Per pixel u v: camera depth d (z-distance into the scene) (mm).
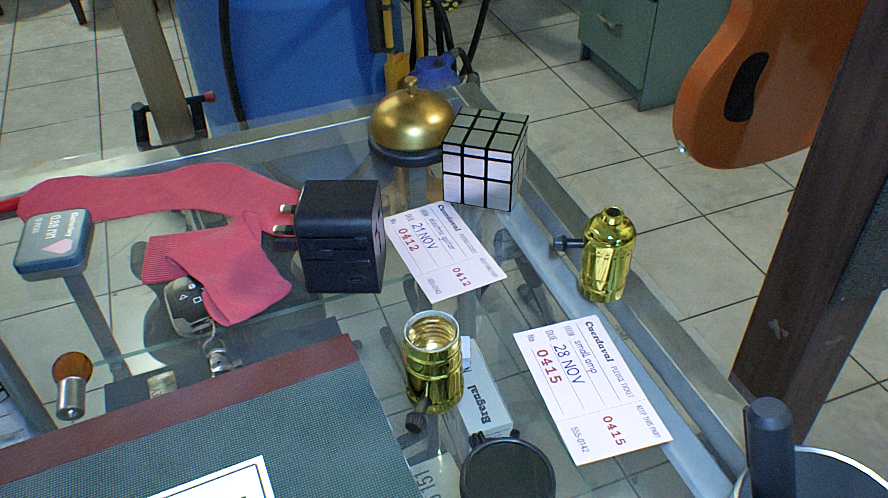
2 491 386
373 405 420
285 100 1646
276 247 519
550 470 390
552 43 2776
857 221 926
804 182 994
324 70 1620
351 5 1568
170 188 620
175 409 421
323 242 483
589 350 477
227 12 1496
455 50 1715
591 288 503
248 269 533
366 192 491
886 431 1470
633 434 428
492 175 567
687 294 1769
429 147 626
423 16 1727
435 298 515
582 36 2574
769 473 290
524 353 477
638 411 440
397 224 579
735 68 978
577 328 492
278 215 588
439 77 1634
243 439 405
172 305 504
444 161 572
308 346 454
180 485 385
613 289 500
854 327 1093
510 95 2496
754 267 1833
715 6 2232
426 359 394
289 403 423
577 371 465
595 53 2521
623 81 2491
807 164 981
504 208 584
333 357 447
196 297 507
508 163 555
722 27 974
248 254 543
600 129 2323
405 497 377
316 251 488
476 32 1828
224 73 1601
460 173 575
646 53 2252
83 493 384
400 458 394
